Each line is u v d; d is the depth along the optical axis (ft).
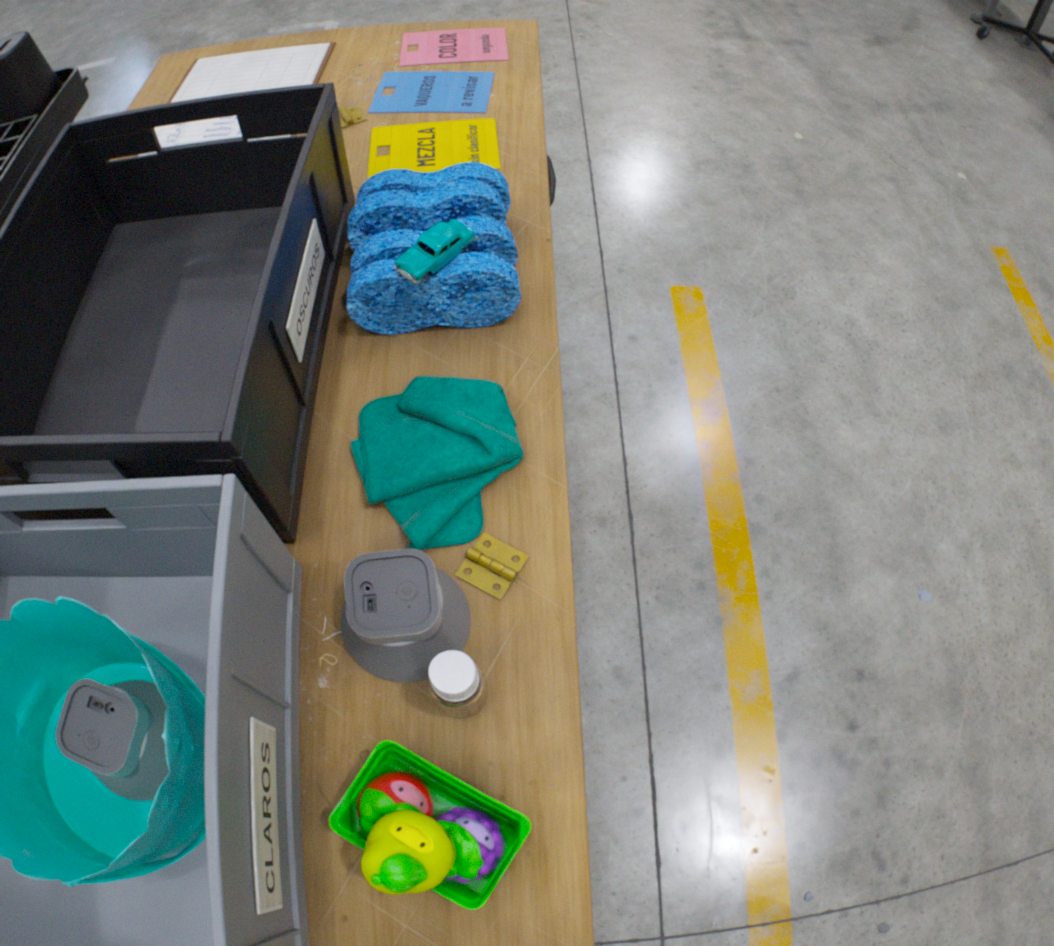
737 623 4.419
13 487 1.327
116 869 1.164
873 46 8.096
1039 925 3.414
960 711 4.160
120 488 1.344
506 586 1.871
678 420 5.083
